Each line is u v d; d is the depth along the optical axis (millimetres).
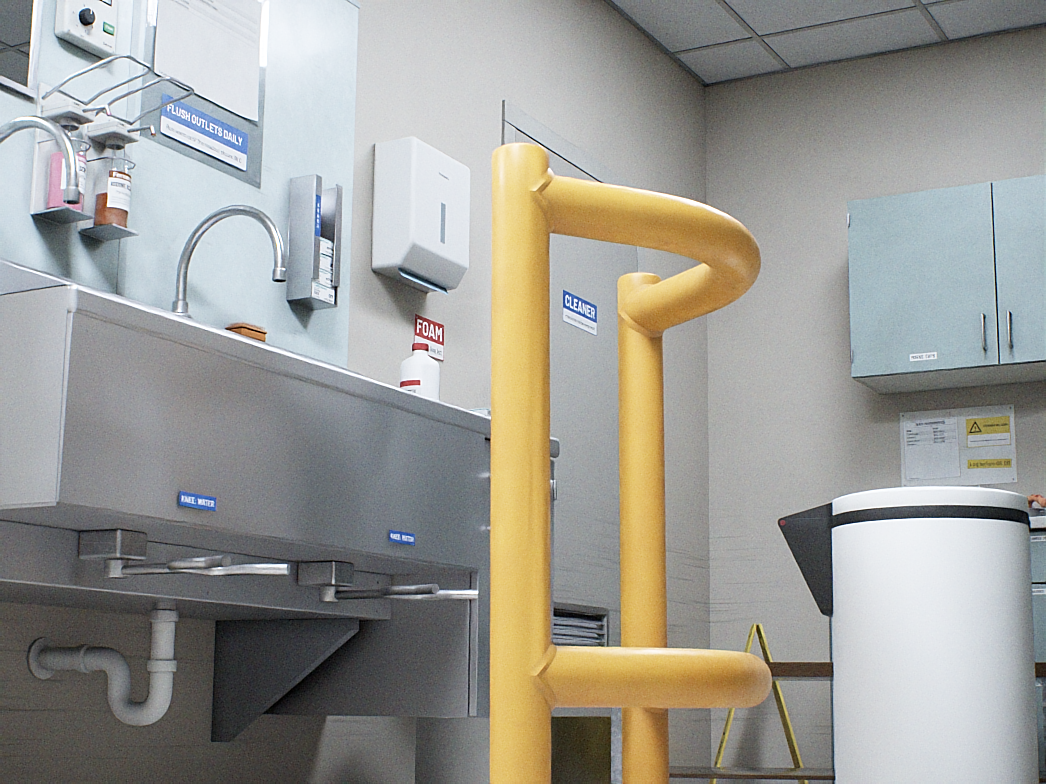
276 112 3934
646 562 2822
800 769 4576
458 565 3323
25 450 2407
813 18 5780
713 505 6124
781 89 6258
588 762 5090
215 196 3707
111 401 2469
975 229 5457
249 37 3853
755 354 6138
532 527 2159
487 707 3393
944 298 5472
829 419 5957
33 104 3226
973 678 2716
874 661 2776
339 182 4147
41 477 2382
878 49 6041
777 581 5956
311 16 4092
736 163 6301
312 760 3869
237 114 3800
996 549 2769
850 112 6106
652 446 2860
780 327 6106
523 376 2191
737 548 6051
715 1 5654
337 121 4159
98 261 3357
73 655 3066
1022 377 5544
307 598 3231
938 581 2745
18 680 3083
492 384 2217
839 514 2896
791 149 6198
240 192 3788
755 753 5893
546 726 2128
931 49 5989
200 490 2637
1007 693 2733
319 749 3897
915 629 2743
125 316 2502
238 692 3538
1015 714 2737
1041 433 5581
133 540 2676
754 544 6021
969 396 5721
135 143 3483
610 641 5292
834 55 6104
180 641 3494
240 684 3539
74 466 2393
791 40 5973
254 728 3689
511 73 5011
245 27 3843
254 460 2764
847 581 2852
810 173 6145
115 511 2469
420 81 4536
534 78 5143
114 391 2475
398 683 3451
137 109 3496
